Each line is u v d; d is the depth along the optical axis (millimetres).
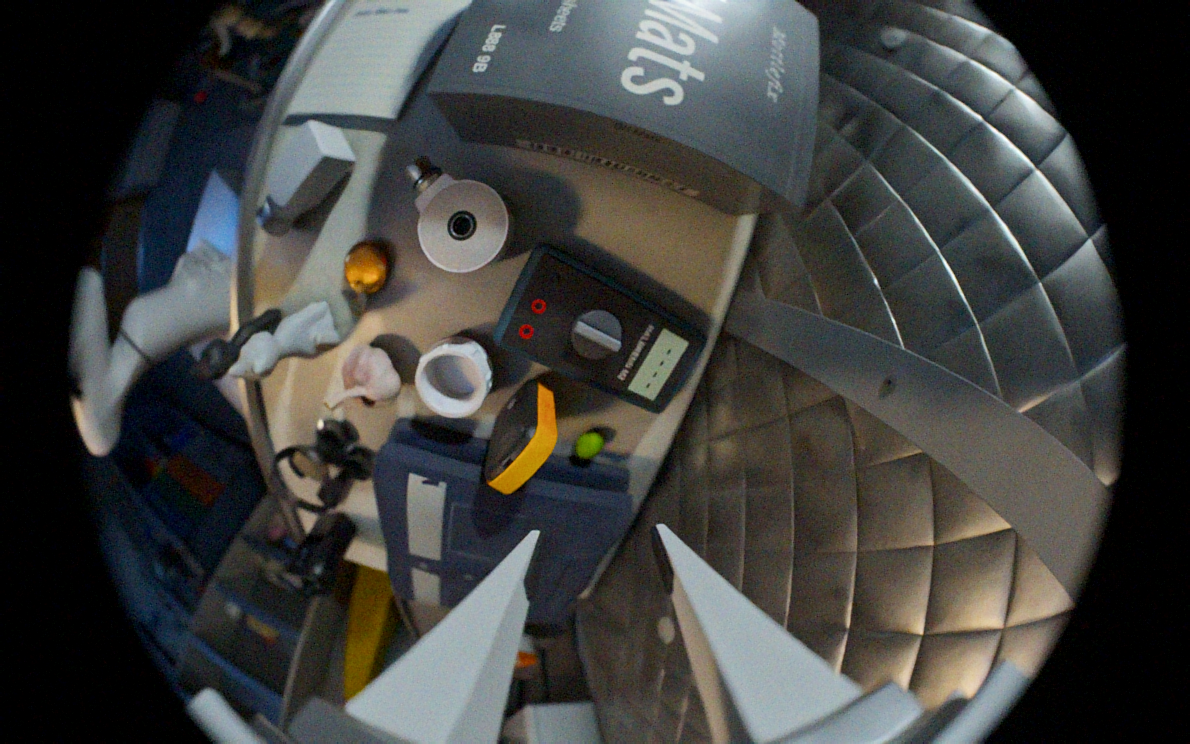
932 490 83
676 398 300
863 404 138
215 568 415
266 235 153
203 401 791
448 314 229
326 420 239
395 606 1000
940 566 62
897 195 111
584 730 260
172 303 118
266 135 99
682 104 120
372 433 255
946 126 53
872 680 59
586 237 226
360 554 321
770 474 202
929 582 63
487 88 102
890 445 116
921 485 90
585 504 253
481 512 235
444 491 221
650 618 285
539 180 201
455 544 245
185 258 146
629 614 329
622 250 235
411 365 239
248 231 137
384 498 213
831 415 162
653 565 317
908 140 88
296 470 233
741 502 223
